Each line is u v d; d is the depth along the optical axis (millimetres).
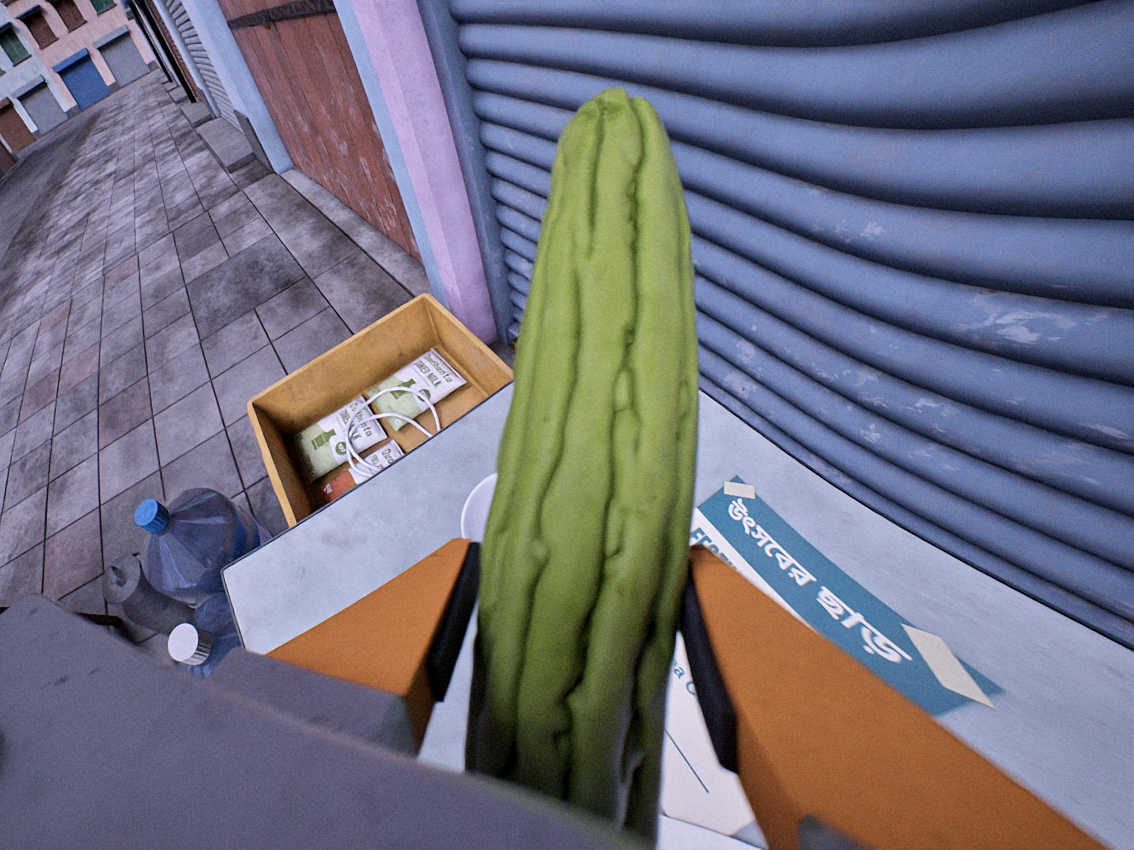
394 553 406
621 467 65
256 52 2393
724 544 308
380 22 859
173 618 1053
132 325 2454
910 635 242
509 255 1252
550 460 71
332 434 993
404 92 962
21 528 1610
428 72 960
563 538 64
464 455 455
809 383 568
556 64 709
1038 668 231
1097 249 323
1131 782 213
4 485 1842
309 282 2154
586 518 63
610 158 87
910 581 257
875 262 424
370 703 51
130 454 1723
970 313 377
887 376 467
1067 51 292
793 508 304
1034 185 319
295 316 2002
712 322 706
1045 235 333
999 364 389
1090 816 209
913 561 262
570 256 84
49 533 1547
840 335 483
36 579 1403
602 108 100
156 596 1026
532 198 1010
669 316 72
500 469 80
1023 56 301
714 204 588
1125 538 406
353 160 1981
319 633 68
